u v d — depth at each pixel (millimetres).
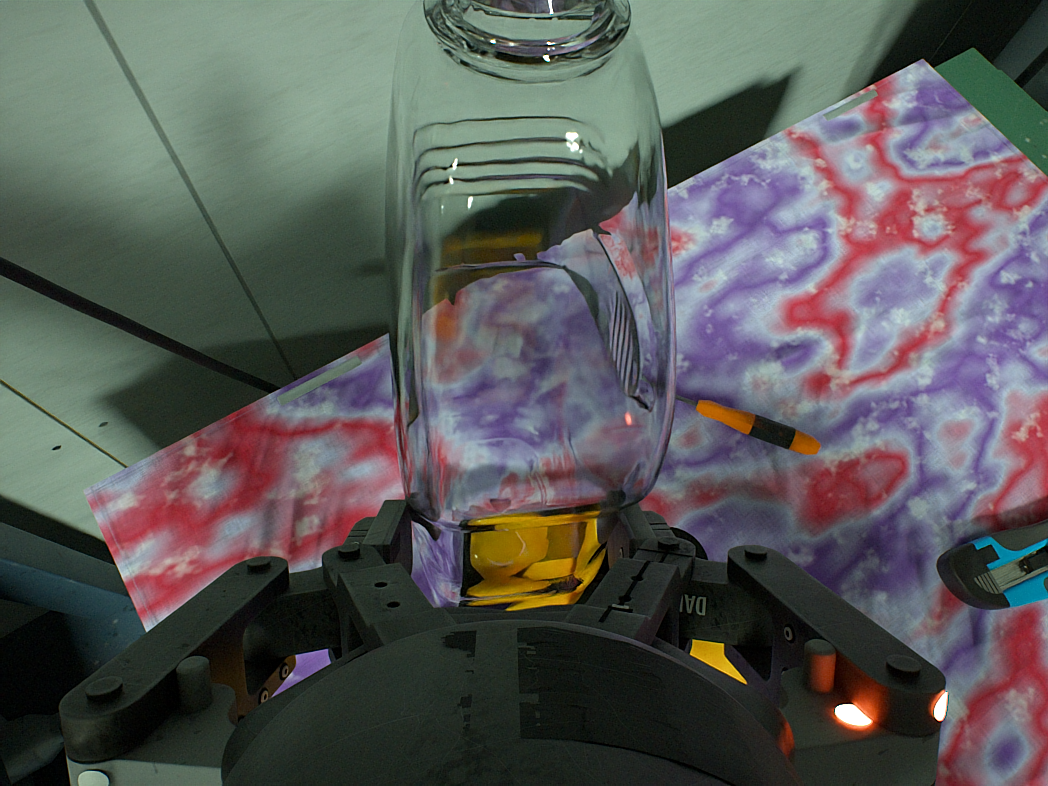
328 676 80
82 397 625
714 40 724
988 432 519
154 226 516
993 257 578
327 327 755
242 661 140
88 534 829
